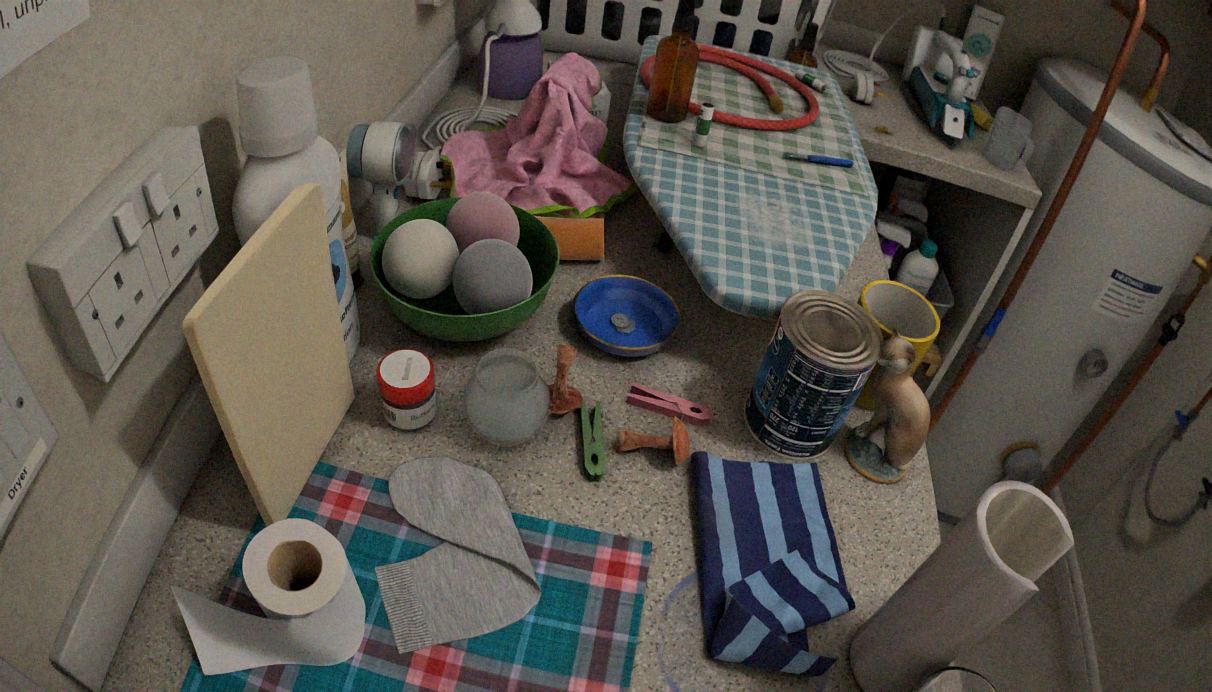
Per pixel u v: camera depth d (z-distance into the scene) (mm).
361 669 413
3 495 256
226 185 488
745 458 582
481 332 589
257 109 400
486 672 427
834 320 550
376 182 665
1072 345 1202
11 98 240
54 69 266
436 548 484
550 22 1079
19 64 237
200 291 481
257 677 392
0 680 231
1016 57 1306
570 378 621
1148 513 1183
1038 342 1246
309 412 490
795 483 568
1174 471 1169
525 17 904
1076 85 1033
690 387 631
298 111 416
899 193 1479
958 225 1375
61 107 282
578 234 716
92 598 351
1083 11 1182
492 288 577
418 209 664
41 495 313
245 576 375
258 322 393
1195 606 984
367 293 664
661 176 706
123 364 393
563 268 725
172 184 371
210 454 510
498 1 890
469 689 416
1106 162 990
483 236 623
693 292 724
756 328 698
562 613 465
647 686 435
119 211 319
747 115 840
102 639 359
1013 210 1134
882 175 1586
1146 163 928
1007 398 1354
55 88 272
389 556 476
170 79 379
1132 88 1188
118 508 396
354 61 668
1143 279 1054
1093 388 1270
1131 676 1115
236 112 475
